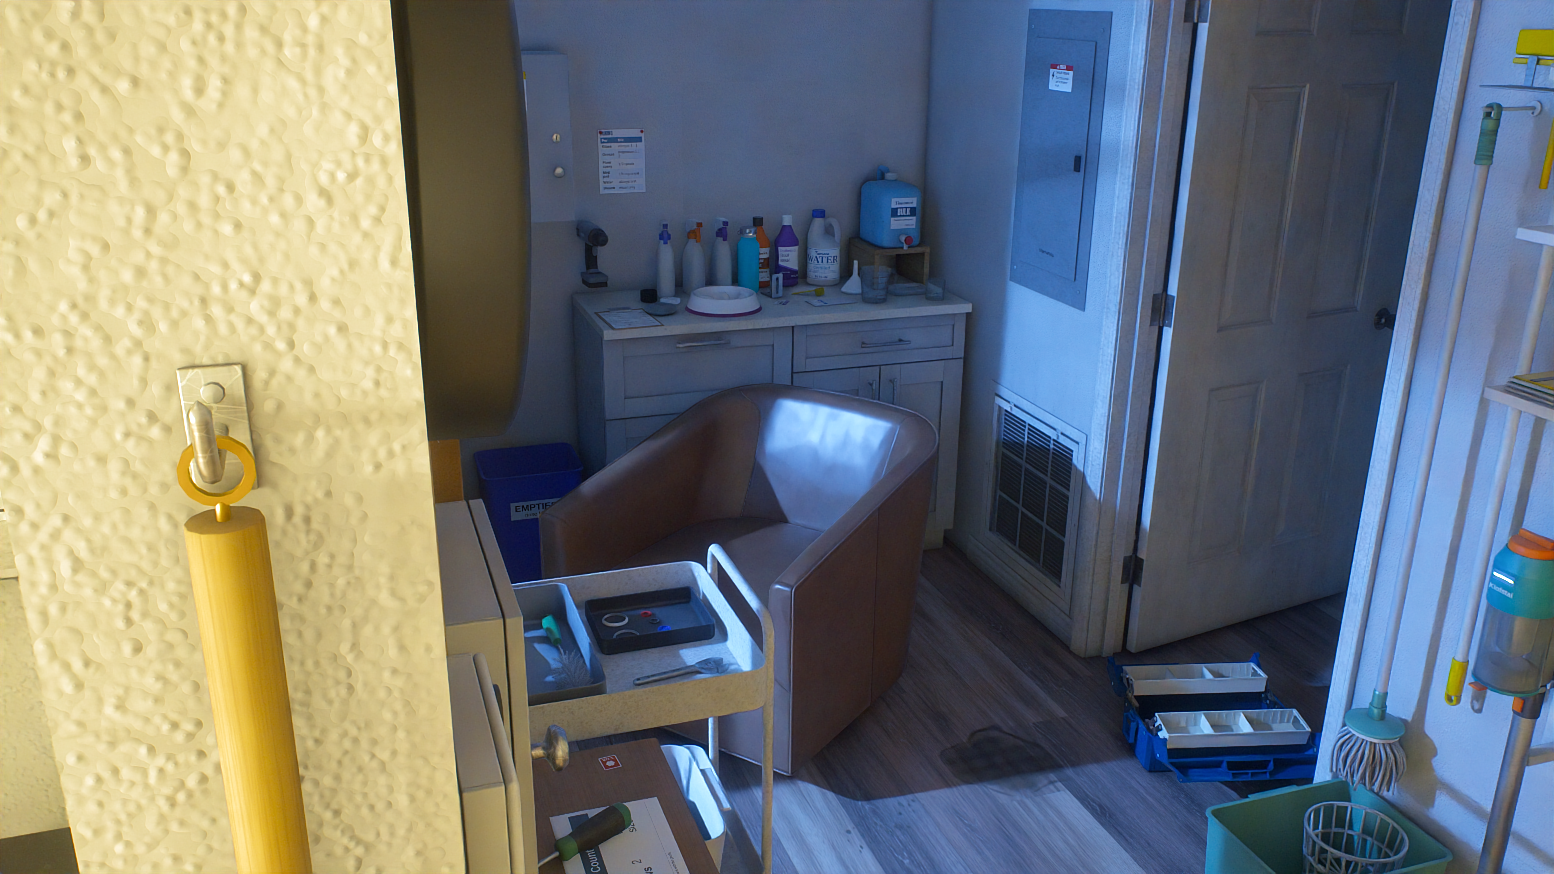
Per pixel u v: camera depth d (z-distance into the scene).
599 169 4.074
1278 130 3.396
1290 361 3.698
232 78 0.354
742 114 4.170
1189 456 3.617
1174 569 3.734
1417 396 2.496
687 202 4.205
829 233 4.404
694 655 2.056
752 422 3.714
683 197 4.195
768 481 3.702
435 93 0.384
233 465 0.386
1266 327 3.606
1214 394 3.598
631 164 4.102
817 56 4.190
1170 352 3.456
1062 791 3.131
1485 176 2.187
